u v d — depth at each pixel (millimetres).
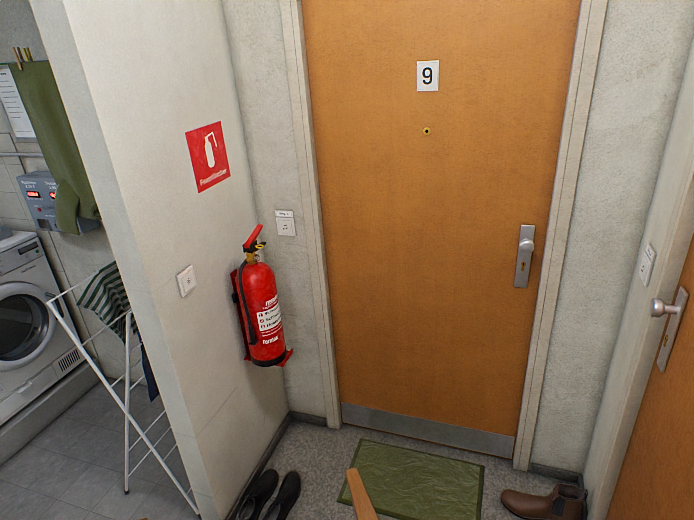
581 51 1258
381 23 1427
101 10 1095
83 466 2210
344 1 1434
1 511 2020
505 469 2039
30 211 2179
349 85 1547
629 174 1367
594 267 1527
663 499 1150
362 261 1849
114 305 1846
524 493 1875
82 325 2642
